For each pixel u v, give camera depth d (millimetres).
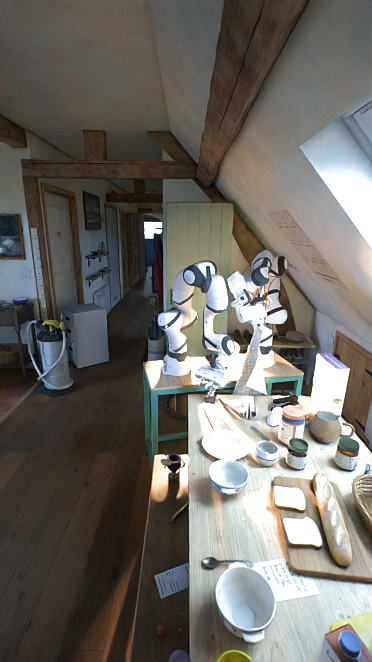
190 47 1311
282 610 769
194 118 2040
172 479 1545
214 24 1031
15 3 1350
